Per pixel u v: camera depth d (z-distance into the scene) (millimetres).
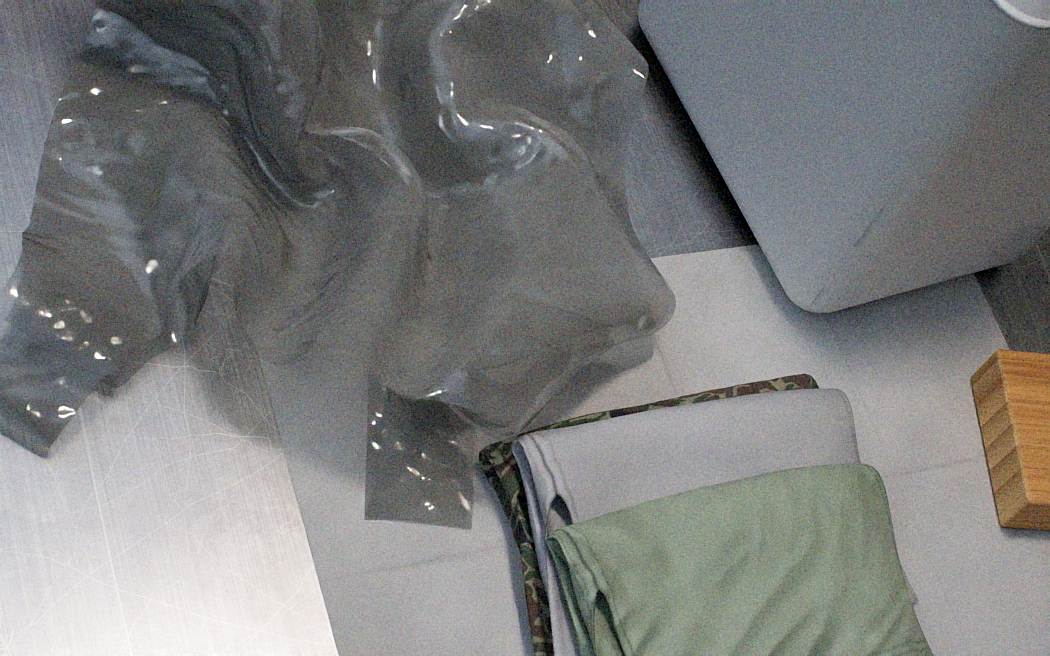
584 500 696
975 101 668
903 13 679
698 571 693
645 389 760
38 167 734
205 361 711
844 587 709
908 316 819
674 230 807
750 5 765
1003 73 655
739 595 694
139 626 650
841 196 739
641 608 678
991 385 791
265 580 672
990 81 658
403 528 698
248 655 656
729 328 788
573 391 750
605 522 685
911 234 750
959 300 832
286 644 662
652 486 714
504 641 685
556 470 690
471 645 681
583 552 669
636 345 770
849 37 711
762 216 793
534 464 689
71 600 648
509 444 710
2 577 645
